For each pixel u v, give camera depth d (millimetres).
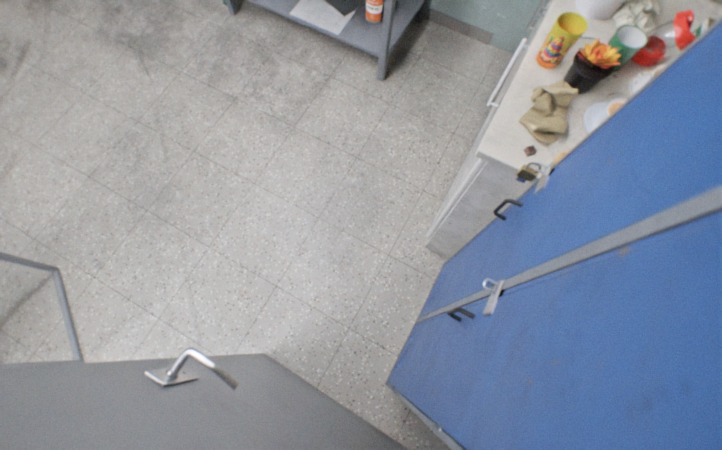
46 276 1748
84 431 377
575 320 400
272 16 2285
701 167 330
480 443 466
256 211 1857
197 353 666
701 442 211
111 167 1939
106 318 1684
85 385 462
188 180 1914
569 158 705
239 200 1877
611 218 437
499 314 641
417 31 2245
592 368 333
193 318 1685
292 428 817
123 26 2259
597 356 335
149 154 1965
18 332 1664
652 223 355
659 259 322
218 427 584
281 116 2042
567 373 366
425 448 1514
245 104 2069
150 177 1920
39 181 1912
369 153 1966
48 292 1723
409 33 2240
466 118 2039
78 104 2070
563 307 440
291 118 2038
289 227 1829
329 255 1783
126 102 2075
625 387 285
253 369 1160
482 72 2144
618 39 952
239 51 2194
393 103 2071
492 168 987
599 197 496
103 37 2230
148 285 1734
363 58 2176
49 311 1695
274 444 660
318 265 1767
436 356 924
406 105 2067
